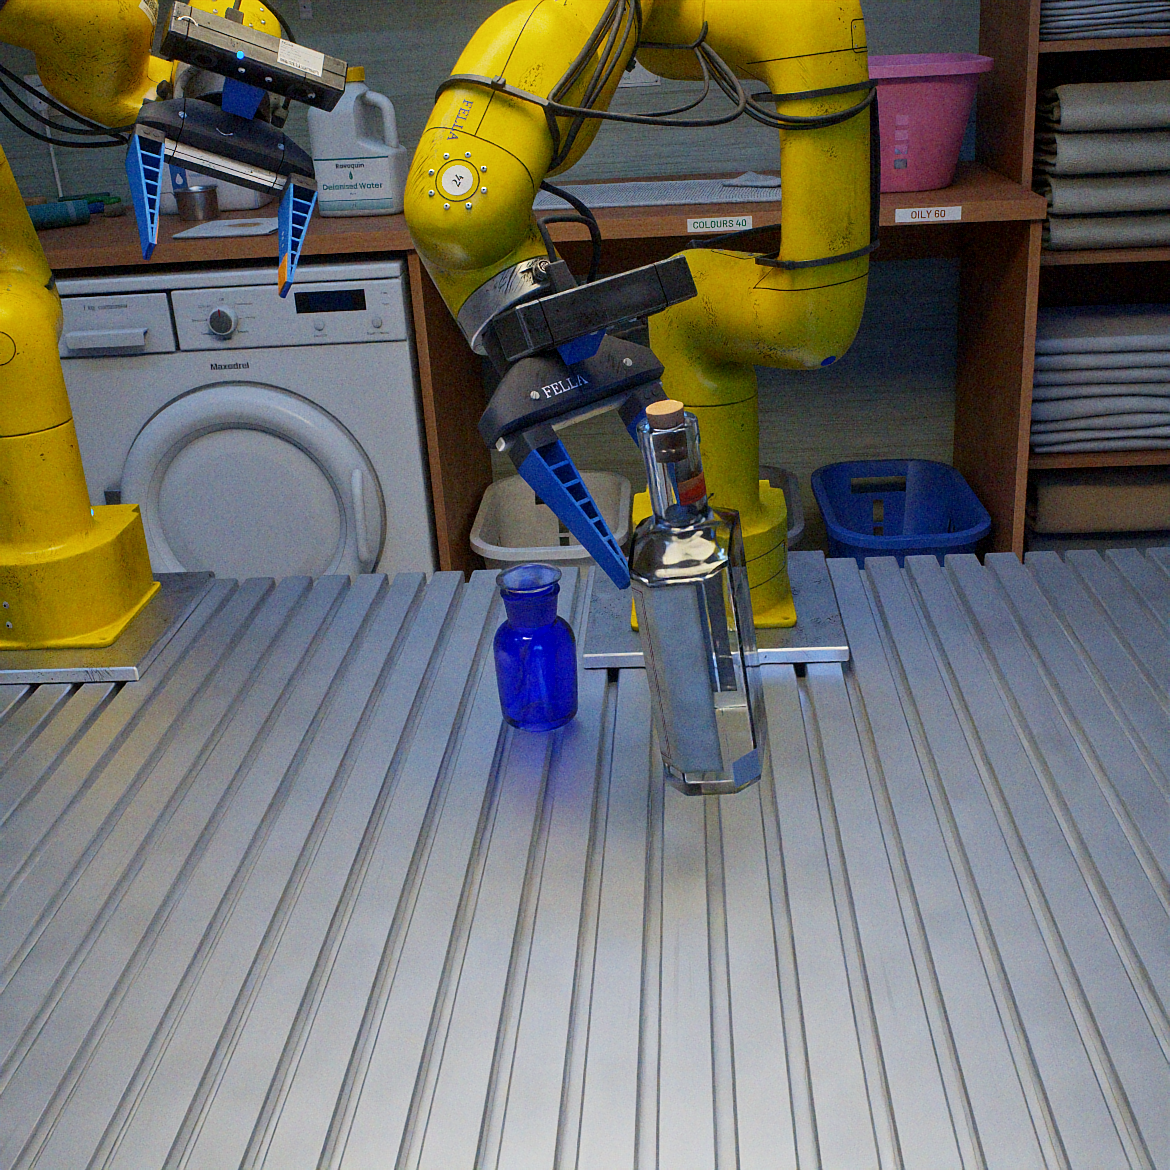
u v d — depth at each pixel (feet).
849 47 2.908
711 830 2.846
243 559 7.786
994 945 2.393
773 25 2.880
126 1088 2.184
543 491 2.722
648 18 2.964
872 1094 2.133
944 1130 2.004
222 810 3.000
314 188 3.288
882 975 2.332
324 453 7.477
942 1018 2.256
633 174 8.895
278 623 3.867
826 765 2.984
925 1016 2.232
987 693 3.239
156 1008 2.361
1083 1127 1.991
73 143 3.589
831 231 3.022
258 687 3.498
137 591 3.896
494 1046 2.228
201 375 7.514
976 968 2.334
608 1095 2.112
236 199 8.385
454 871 2.694
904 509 9.215
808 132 2.928
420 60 8.706
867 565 4.014
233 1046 2.320
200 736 3.272
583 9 2.810
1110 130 7.532
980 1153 1.965
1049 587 3.783
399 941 2.563
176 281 7.316
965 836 2.700
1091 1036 2.211
